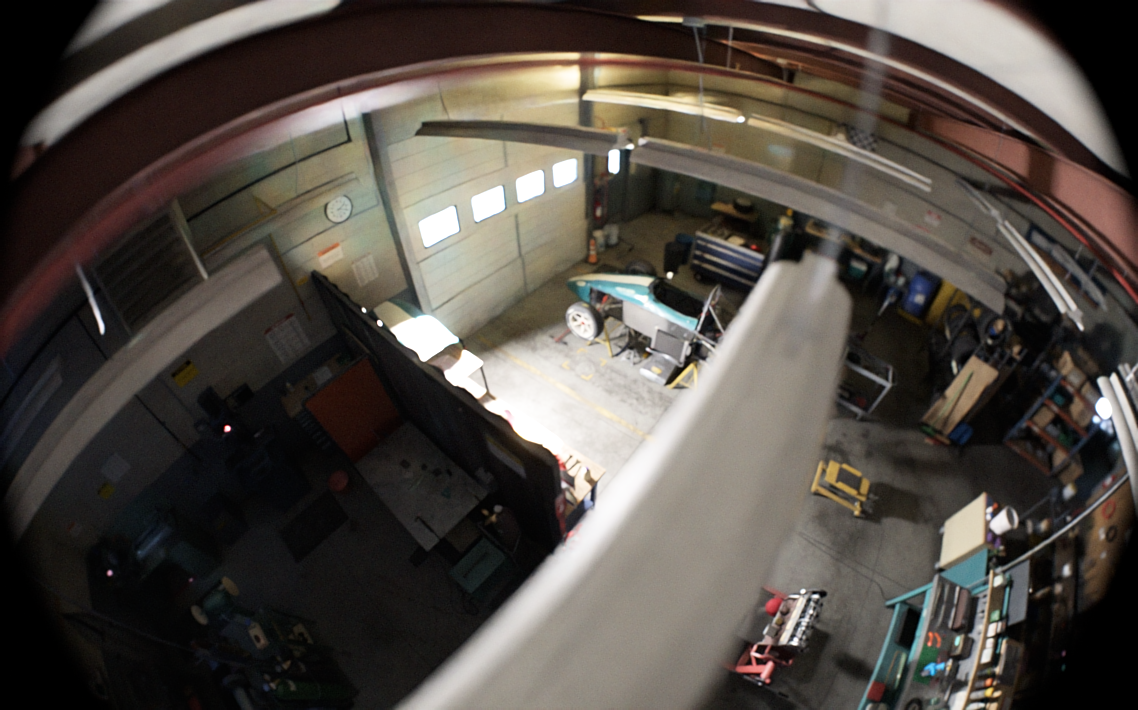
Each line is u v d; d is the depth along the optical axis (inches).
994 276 43.52
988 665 33.97
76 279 47.59
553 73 184.43
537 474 78.10
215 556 110.41
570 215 254.70
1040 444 127.76
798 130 138.73
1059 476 100.56
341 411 115.14
